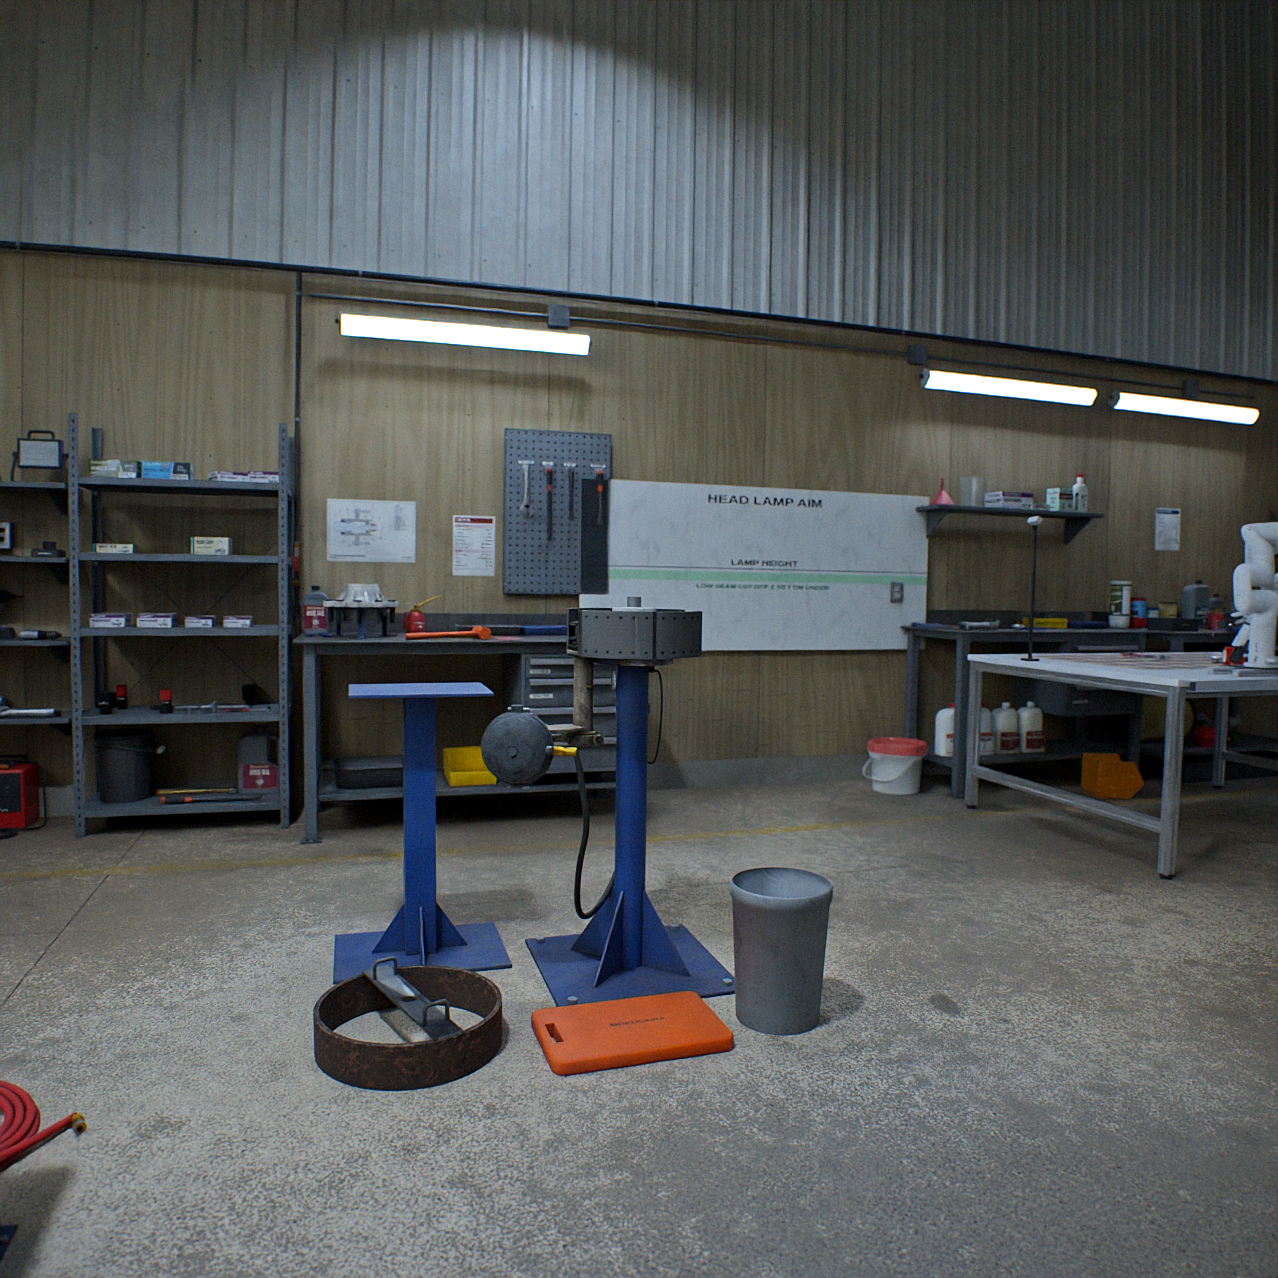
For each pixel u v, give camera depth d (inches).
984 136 216.81
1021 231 221.29
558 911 124.68
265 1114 74.51
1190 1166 68.44
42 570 163.64
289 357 174.01
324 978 101.45
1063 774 222.96
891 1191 66.20
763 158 200.46
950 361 216.45
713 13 195.26
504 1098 78.24
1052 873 143.69
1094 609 233.12
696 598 199.40
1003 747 207.45
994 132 217.57
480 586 187.27
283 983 99.79
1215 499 243.38
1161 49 231.42
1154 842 161.77
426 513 183.29
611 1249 59.92
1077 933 118.00
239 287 170.61
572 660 165.28
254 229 171.39
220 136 168.47
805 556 206.43
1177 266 235.38
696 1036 86.98
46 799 165.95
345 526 177.63
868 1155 70.66
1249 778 219.07
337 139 174.00
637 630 97.04
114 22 161.81
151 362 166.95
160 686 170.71
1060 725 232.02
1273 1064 83.63
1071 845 159.83
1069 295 226.47
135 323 165.73
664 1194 65.78
